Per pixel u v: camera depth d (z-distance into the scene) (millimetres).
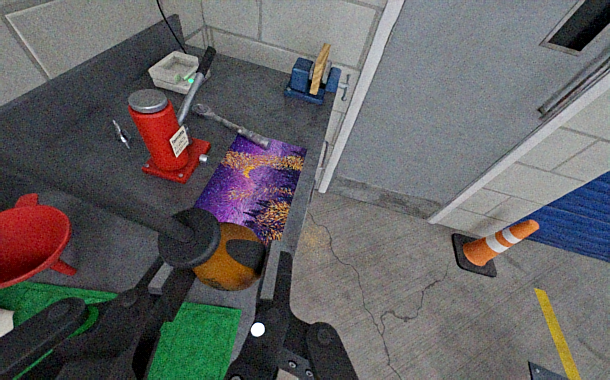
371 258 1489
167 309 96
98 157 539
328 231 1552
